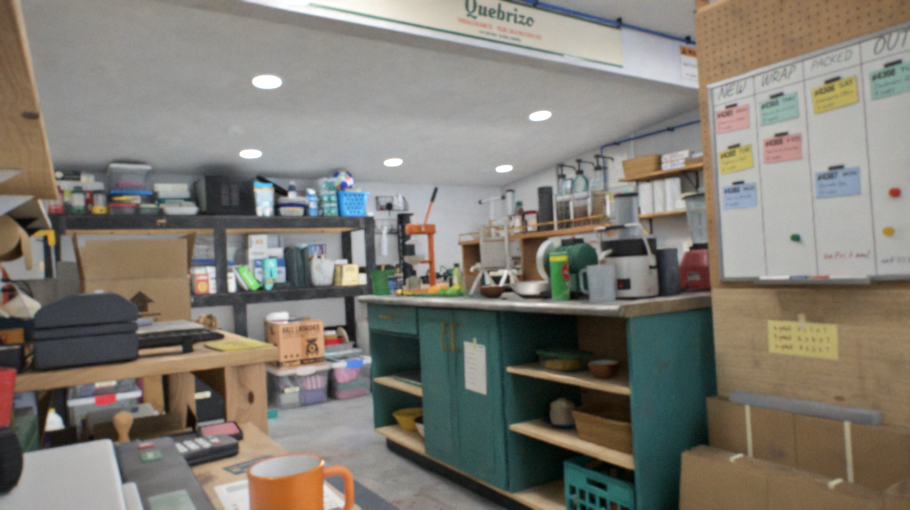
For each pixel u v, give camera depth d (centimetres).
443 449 287.6
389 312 334.1
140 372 121.7
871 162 159.1
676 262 223.2
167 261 185.6
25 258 173.4
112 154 433.2
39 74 301.3
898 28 152.7
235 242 522.9
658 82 367.6
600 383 205.1
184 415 220.1
